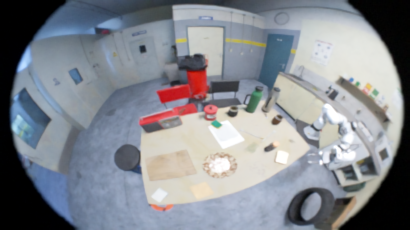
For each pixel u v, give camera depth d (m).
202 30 1.646
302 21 0.598
